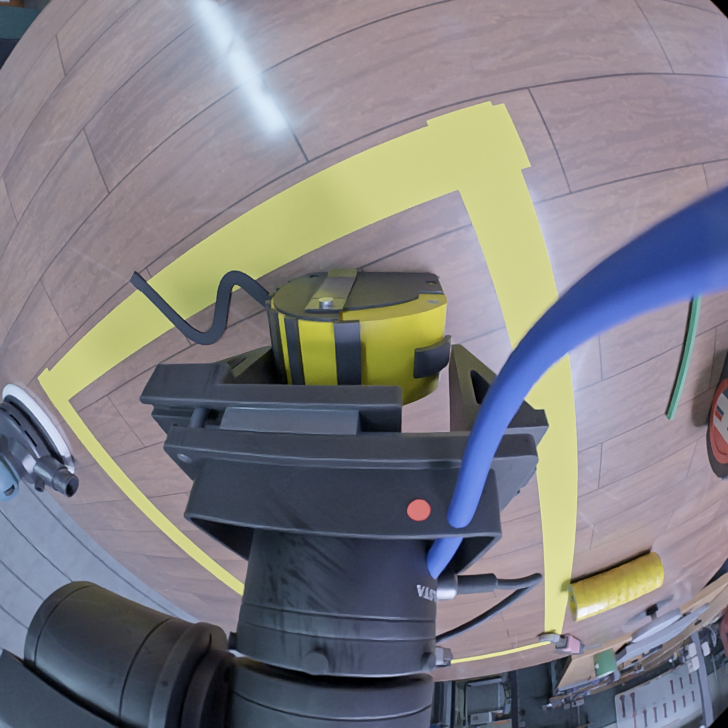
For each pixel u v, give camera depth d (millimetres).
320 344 126
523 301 176
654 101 98
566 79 110
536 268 166
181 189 168
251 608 69
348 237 173
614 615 423
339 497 80
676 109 94
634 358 179
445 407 216
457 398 133
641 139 114
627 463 222
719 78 61
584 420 208
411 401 146
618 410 200
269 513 78
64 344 237
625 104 106
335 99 138
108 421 274
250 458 88
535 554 293
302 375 136
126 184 167
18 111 130
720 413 164
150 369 234
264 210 170
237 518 77
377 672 53
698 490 233
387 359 131
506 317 182
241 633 66
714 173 104
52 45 102
